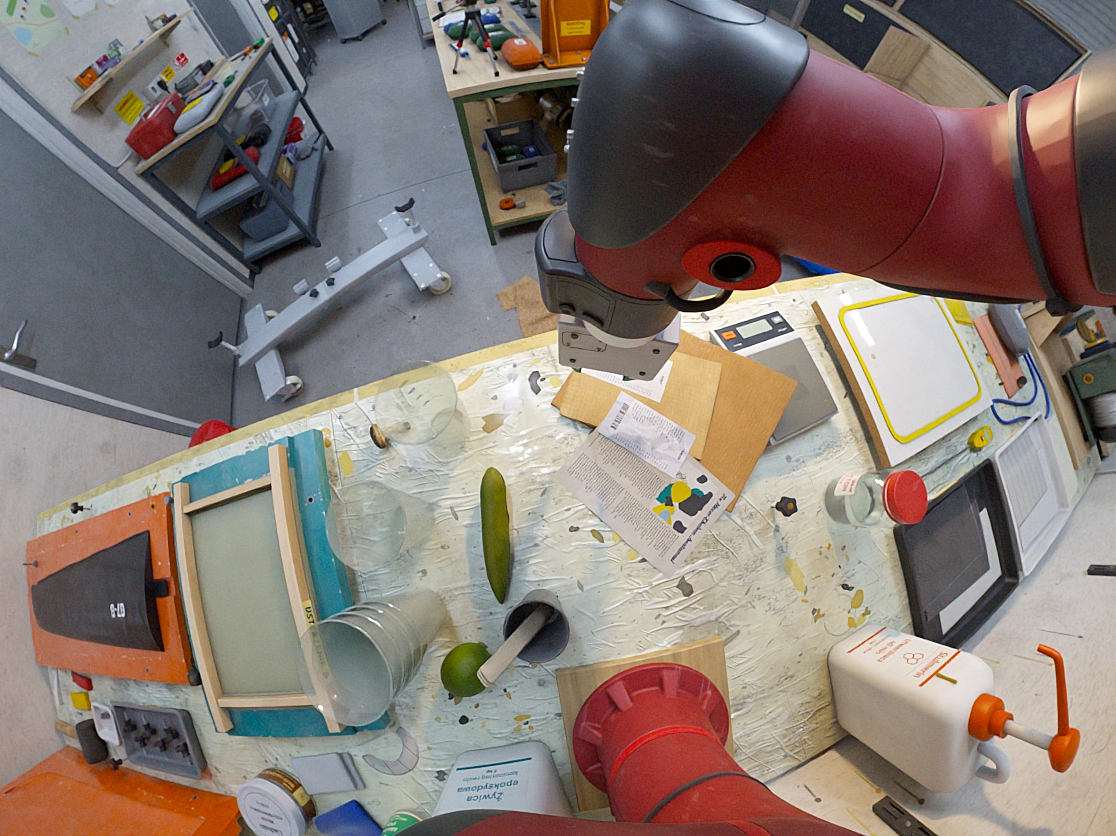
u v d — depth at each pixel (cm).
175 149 81.0
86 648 30.8
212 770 30.0
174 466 44.5
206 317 130.3
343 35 259.5
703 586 39.4
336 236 167.8
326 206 176.0
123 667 30.8
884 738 23.5
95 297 70.7
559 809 26.7
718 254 12.4
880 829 16.7
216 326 136.9
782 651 36.4
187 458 44.9
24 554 35.2
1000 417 43.8
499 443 44.8
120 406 76.2
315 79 242.0
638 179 10.0
